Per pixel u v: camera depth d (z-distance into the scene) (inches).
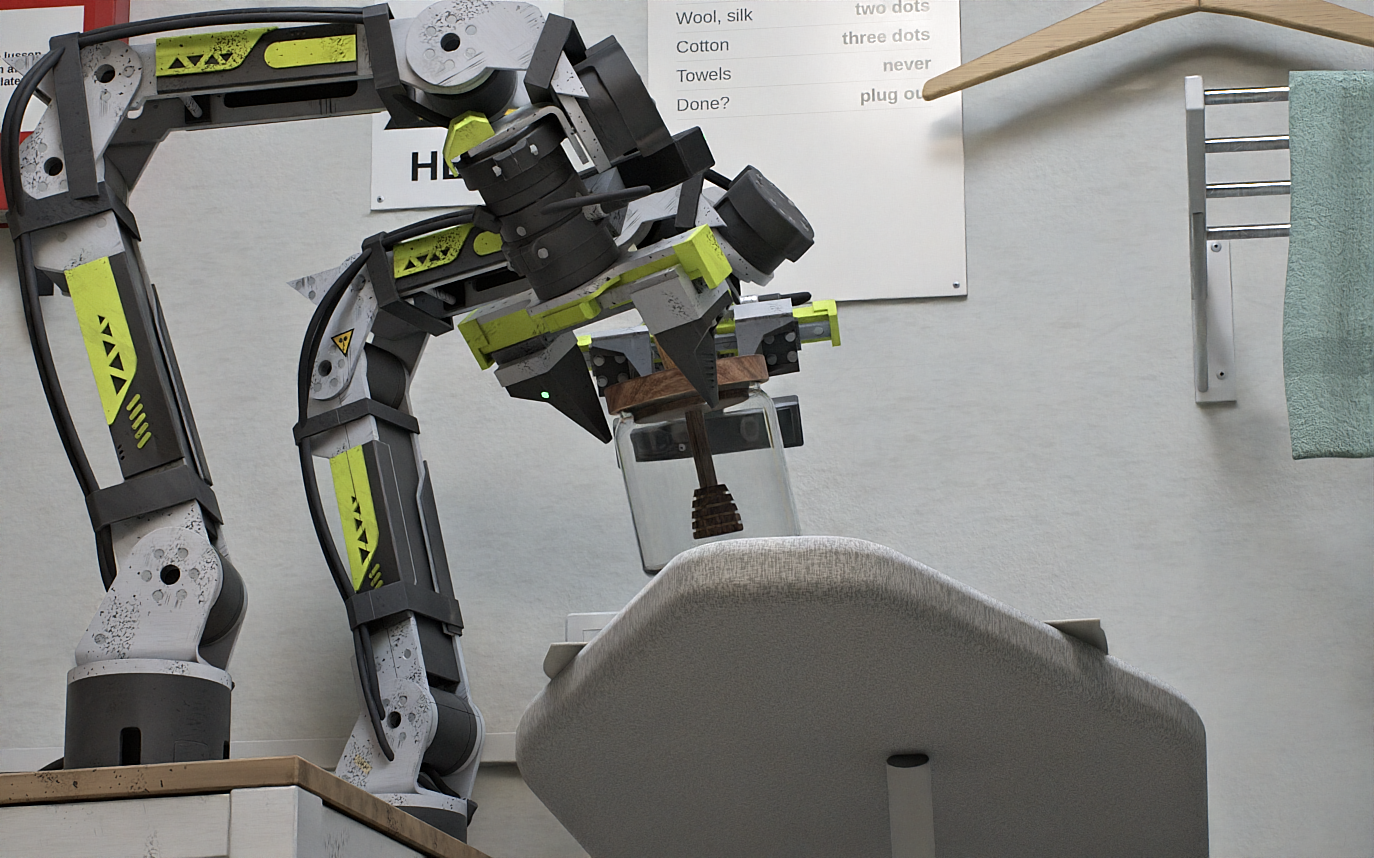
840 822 85.04
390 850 86.03
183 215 118.70
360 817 84.31
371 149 118.38
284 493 115.90
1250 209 114.42
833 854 88.85
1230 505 112.13
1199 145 101.30
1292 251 97.16
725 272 89.89
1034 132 115.91
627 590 113.75
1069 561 112.30
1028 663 70.87
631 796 82.04
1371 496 111.68
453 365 116.29
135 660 86.98
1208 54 115.87
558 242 90.10
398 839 86.84
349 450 105.94
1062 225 115.03
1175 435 112.89
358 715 113.78
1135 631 111.50
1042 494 112.93
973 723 75.14
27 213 90.51
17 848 82.12
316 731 113.81
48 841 81.97
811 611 66.27
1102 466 112.92
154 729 86.60
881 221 115.56
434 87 90.36
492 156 89.59
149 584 87.94
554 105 90.03
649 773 79.68
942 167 115.76
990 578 112.46
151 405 89.15
